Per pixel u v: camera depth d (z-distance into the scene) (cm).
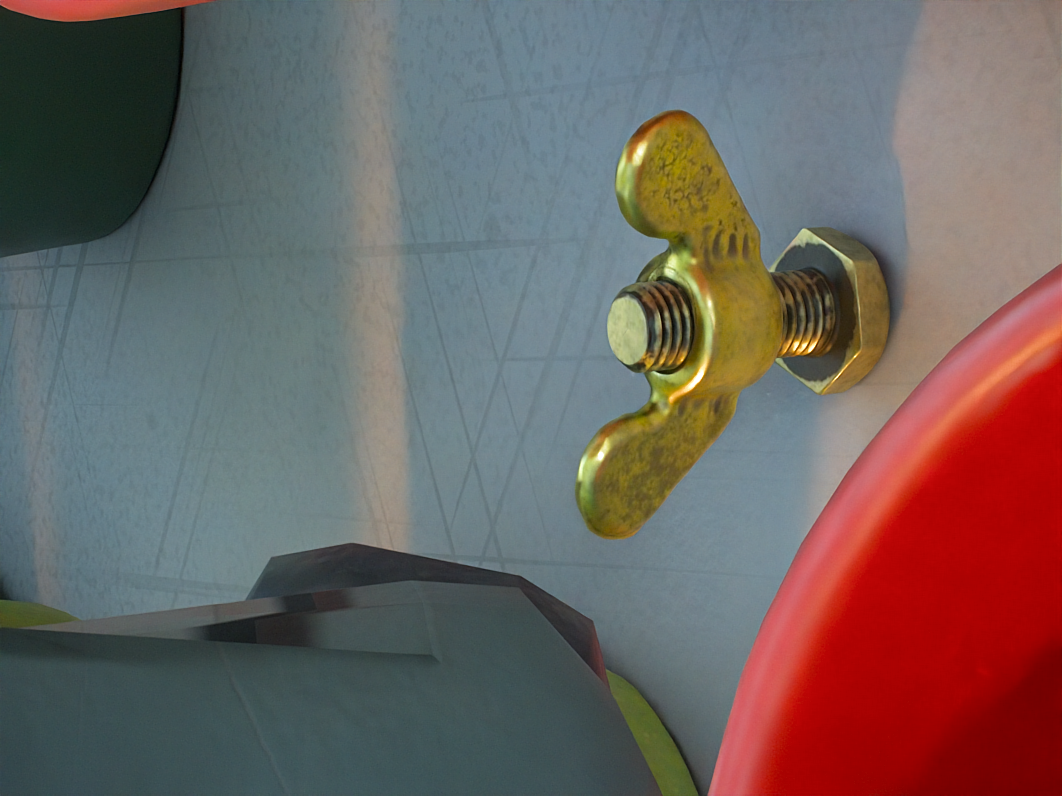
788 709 15.9
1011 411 14.5
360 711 6.4
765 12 29.5
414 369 35.1
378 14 35.2
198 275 39.1
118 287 40.9
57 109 37.7
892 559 15.3
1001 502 15.3
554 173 32.6
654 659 31.8
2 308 43.9
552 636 6.8
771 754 16.0
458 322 34.3
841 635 15.6
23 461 43.7
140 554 40.9
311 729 6.4
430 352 34.8
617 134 31.6
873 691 16.0
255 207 37.8
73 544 42.6
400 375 35.3
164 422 40.1
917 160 27.9
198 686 6.4
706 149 26.8
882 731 16.2
